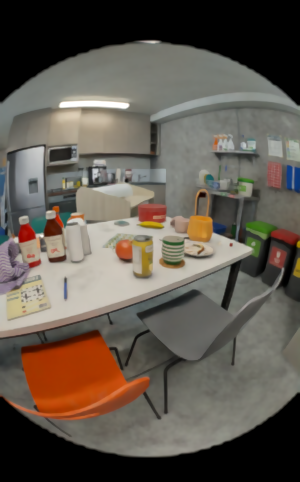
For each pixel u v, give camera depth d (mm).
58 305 452
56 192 2630
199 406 678
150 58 914
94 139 2809
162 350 1113
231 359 979
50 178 2963
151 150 3757
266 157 1758
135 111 2893
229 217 2570
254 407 541
